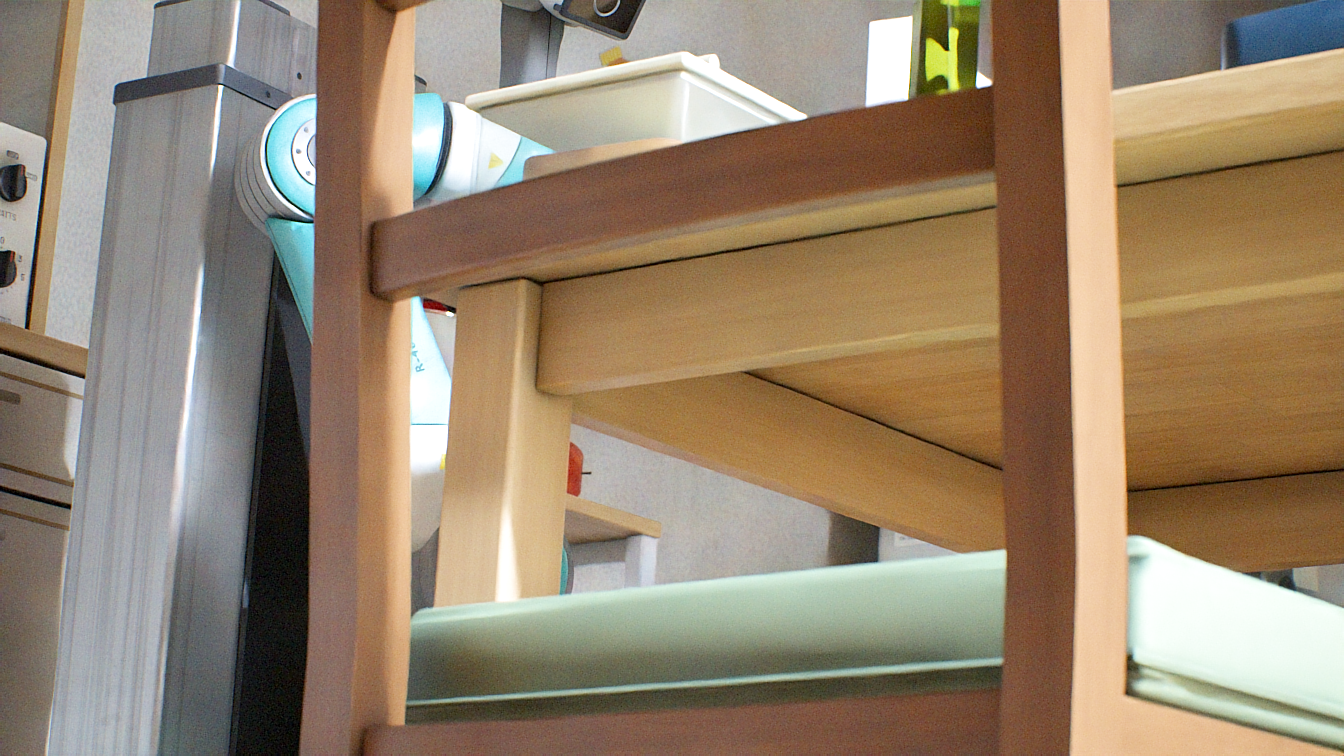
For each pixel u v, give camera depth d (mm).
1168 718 1127
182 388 2069
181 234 2104
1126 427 1897
